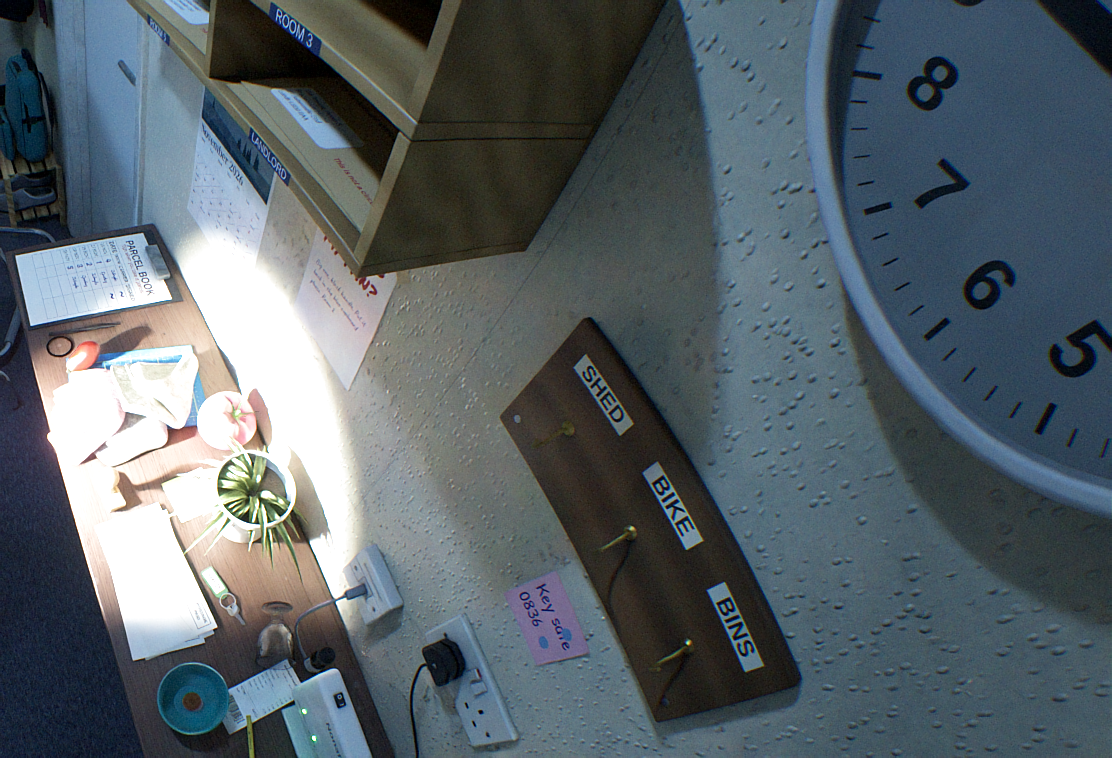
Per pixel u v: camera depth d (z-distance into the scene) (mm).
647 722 329
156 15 562
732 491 253
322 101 456
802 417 200
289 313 813
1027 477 77
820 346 183
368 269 357
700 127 219
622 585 341
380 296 591
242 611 869
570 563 403
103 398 991
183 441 1021
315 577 892
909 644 139
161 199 1230
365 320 632
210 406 956
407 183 298
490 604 515
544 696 448
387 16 345
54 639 1625
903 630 143
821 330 181
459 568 557
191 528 940
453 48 226
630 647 336
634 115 259
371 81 286
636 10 211
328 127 433
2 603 1679
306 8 342
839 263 149
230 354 1081
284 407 908
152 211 1316
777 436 218
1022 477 79
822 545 193
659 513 303
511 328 423
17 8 1879
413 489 616
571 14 213
